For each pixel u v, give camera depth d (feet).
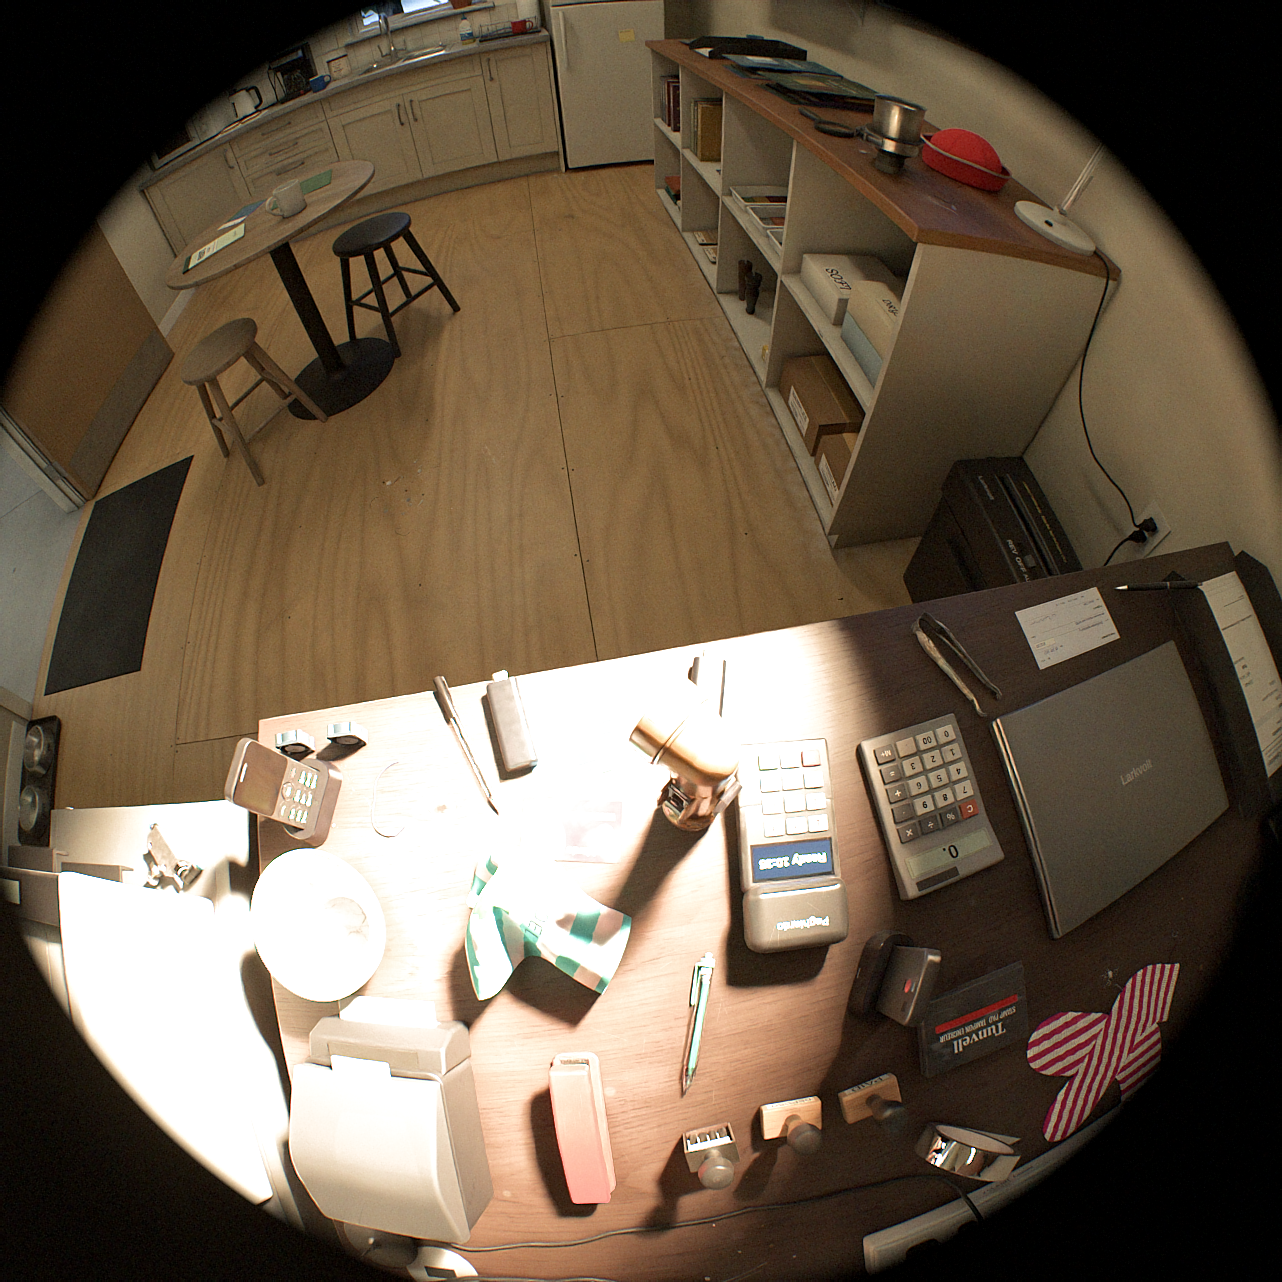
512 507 5.090
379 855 1.610
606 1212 1.113
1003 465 3.390
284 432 5.798
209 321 7.415
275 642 4.647
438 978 1.453
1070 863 1.398
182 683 4.516
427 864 1.599
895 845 1.525
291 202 3.610
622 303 6.350
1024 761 1.552
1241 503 1.849
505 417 5.580
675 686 1.086
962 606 1.874
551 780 1.695
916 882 1.445
